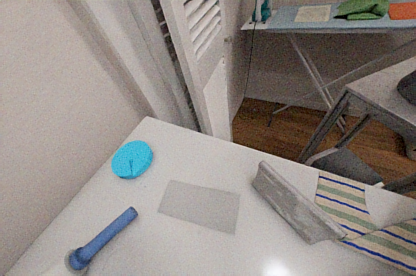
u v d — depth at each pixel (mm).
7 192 335
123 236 295
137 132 455
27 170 353
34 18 300
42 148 366
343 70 1213
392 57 1032
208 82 608
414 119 466
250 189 302
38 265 293
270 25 928
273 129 1526
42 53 322
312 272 220
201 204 299
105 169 397
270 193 255
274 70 1464
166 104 600
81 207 347
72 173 438
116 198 344
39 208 394
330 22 816
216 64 631
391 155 1187
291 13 971
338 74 1250
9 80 295
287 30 887
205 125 653
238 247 252
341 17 825
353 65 1160
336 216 250
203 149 377
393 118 499
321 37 1121
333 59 1188
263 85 1642
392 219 237
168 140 414
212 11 527
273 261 234
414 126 458
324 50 1171
